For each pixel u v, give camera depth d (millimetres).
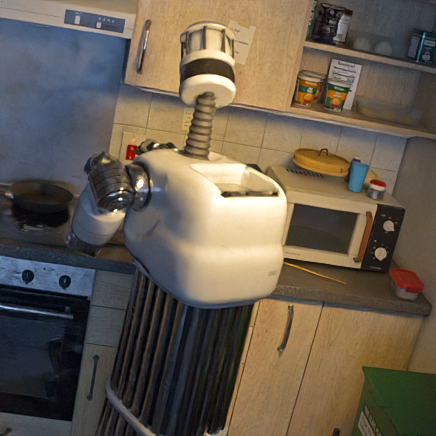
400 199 3056
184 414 1960
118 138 2977
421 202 2860
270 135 3020
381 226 2761
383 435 2185
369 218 2709
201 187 1751
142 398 2009
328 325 2675
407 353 2742
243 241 1797
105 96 2917
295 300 2632
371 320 2683
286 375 2731
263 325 2655
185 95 1911
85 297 2552
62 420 2699
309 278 2668
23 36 2816
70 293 2534
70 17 2353
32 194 2916
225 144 3018
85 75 2884
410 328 2708
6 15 2336
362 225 2754
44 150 2969
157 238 1842
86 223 1922
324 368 2734
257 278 1846
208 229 1743
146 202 1903
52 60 2855
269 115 2992
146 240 1886
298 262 2798
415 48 2790
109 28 2375
